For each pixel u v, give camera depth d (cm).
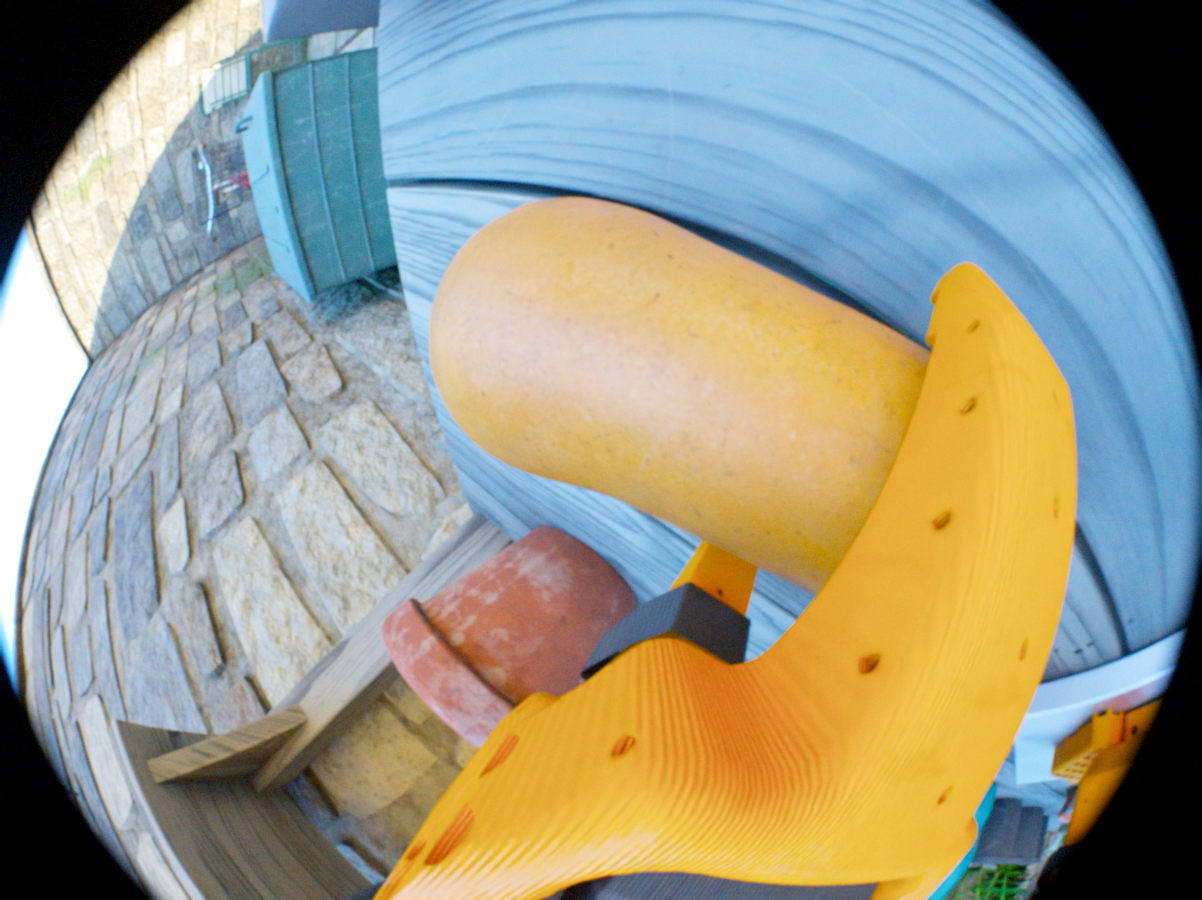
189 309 78.7
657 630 5.7
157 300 96.8
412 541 38.1
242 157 92.1
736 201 5.3
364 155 41.3
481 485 27.3
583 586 19.0
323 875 8.6
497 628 16.1
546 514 22.0
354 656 22.9
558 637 16.8
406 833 18.1
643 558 17.5
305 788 17.2
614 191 6.6
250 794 10.6
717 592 6.7
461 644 15.1
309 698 19.5
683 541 14.5
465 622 16.1
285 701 18.5
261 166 31.2
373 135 39.1
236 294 80.5
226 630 25.3
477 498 30.7
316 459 42.9
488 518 32.7
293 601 30.1
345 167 40.3
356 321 64.2
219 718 17.6
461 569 29.5
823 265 5.1
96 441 31.2
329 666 21.8
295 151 29.6
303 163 32.8
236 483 37.0
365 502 40.1
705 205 5.7
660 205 6.3
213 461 39.2
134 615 18.2
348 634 23.9
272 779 13.4
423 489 41.7
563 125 5.9
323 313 67.1
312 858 9.6
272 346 59.8
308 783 17.7
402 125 7.9
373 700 24.1
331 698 20.1
